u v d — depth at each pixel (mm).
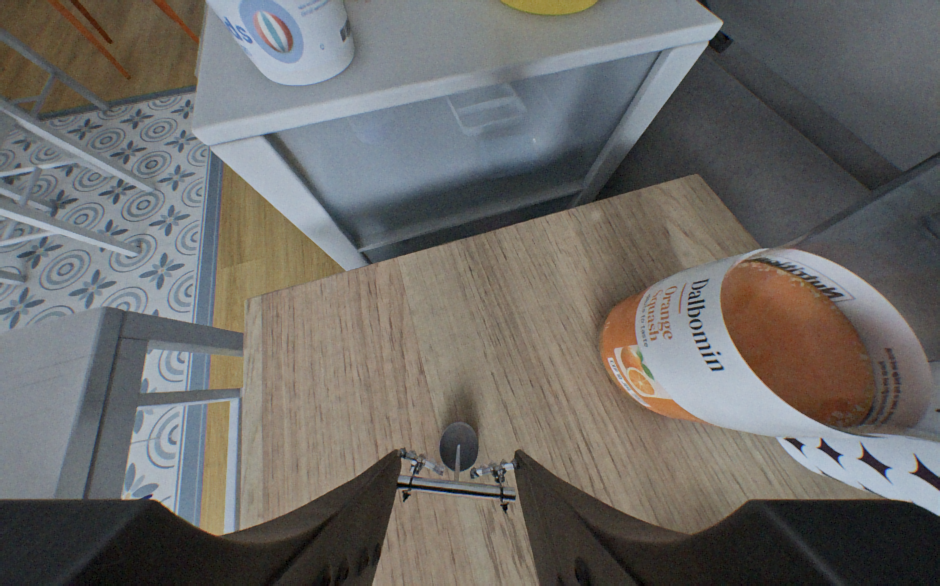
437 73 170
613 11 199
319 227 257
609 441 158
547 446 157
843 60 183
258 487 150
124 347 240
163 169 1292
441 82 169
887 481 116
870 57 171
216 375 919
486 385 170
